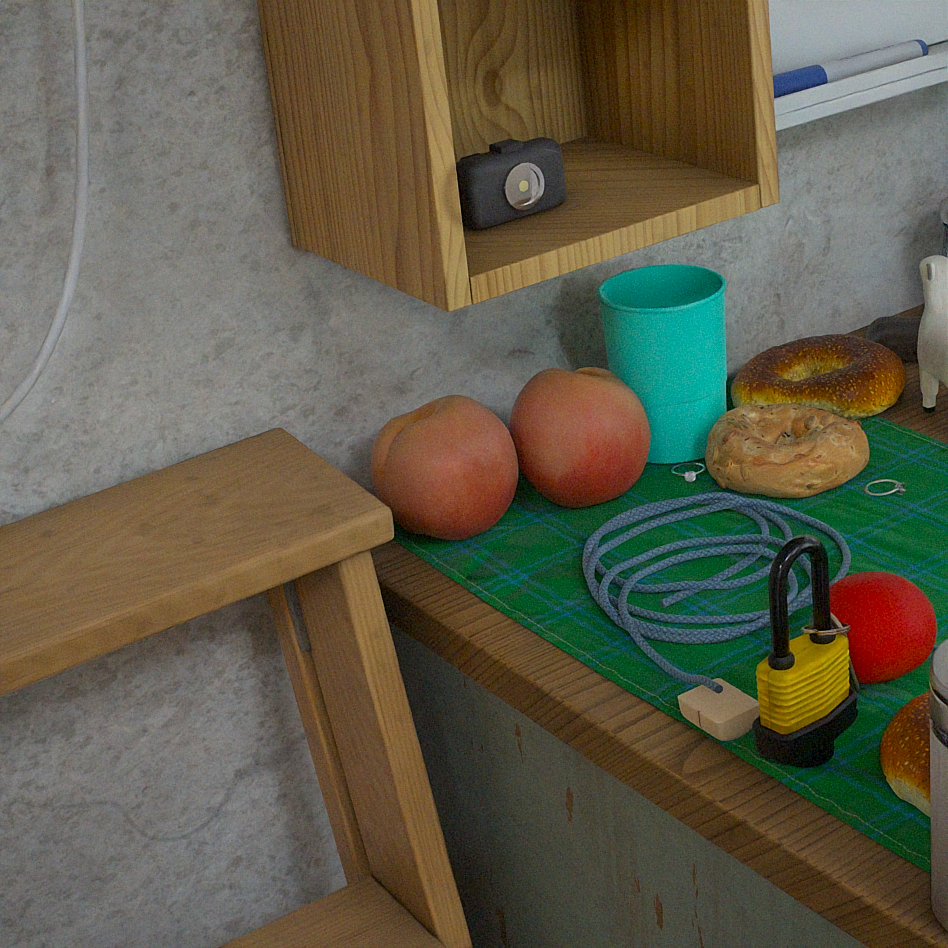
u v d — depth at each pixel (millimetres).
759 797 846
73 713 1050
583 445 1071
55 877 1071
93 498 1005
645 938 968
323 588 1013
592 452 1073
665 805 884
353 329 1094
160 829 1107
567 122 1127
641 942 973
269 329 1060
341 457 1114
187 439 1048
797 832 821
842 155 1289
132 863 1102
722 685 902
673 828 909
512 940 1100
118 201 983
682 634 972
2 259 954
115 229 986
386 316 1106
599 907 998
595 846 979
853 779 851
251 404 1066
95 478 1019
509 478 1068
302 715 1080
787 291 1290
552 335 1183
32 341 975
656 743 891
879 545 1044
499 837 1069
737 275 1260
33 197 955
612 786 945
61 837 1067
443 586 1044
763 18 996
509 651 977
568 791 984
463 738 1065
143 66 972
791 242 1280
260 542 961
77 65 905
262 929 1048
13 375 974
